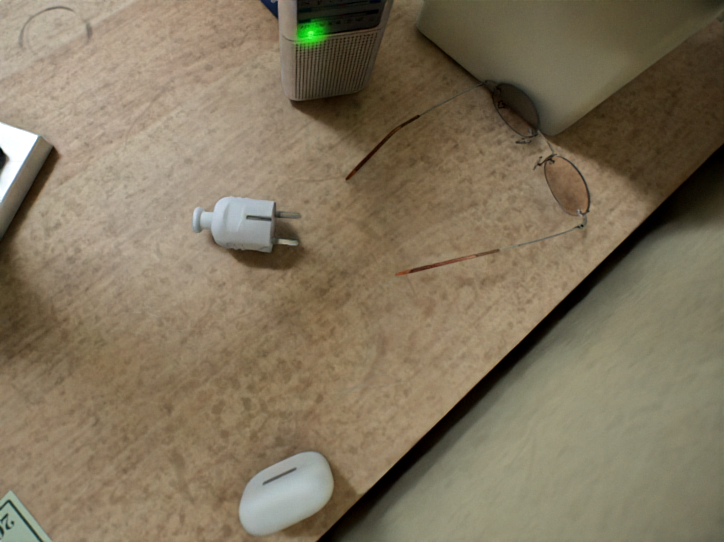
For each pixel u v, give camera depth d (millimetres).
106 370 253
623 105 311
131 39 319
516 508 174
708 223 263
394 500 250
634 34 209
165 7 328
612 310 256
